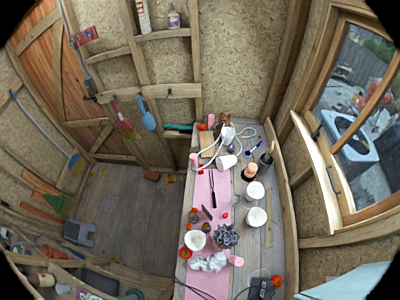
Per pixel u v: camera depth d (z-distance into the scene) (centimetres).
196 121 108.2
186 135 112.6
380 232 12.0
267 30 51.1
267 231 56.1
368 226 16.1
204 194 69.4
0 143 45.4
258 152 82.9
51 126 109.8
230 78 77.1
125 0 37.0
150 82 81.4
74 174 148.8
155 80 80.9
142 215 141.2
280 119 85.0
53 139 114.3
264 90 80.6
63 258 63.3
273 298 36.6
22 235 44.2
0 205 39.3
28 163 80.3
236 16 48.1
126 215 140.5
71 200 134.6
